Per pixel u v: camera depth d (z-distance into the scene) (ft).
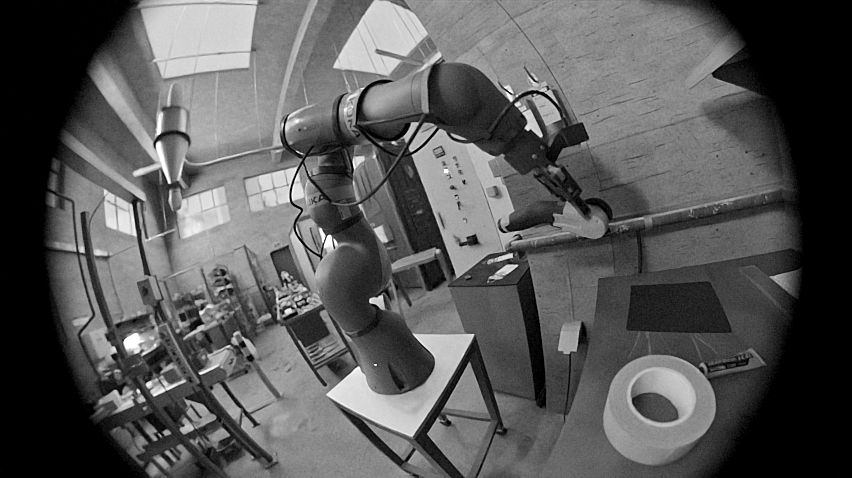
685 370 0.288
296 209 23.276
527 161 0.935
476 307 3.123
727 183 0.481
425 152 5.982
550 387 2.358
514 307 2.616
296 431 3.261
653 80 0.681
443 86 0.756
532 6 0.997
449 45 1.782
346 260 1.616
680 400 0.253
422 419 1.219
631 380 0.434
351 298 1.561
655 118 0.809
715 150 0.498
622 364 0.630
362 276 1.636
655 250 1.122
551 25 1.011
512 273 2.848
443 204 6.182
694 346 0.387
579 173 1.501
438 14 1.625
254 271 13.846
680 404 0.245
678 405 0.254
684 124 0.638
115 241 4.354
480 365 2.169
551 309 2.116
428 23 1.773
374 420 1.294
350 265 1.607
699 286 0.596
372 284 1.718
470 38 1.585
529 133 0.891
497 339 3.012
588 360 0.798
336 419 3.723
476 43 1.579
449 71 0.723
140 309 5.528
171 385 1.723
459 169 5.712
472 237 5.990
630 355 0.641
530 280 2.830
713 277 0.543
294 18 6.513
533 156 0.899
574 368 2.008
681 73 0.478
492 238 5.823
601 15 0.673
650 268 1.184
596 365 0.734
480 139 0.940
